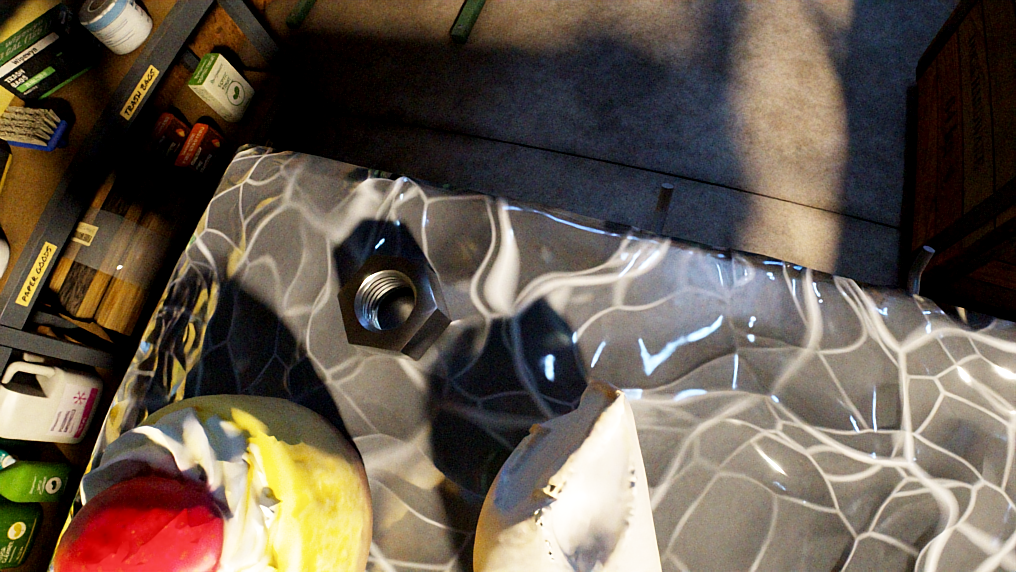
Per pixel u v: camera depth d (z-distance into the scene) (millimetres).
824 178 1101
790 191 1106
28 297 819
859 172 1090
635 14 1351
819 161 1116
